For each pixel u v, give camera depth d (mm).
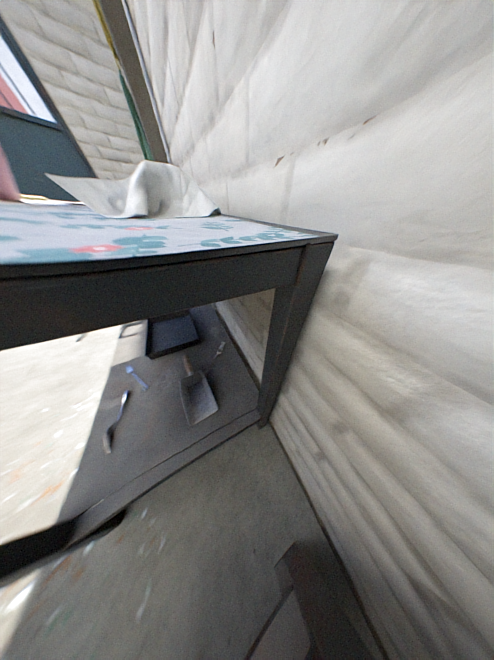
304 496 522
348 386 221
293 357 332
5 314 78
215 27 262
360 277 162
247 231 149
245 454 598
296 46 162
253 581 425
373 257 147
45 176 1730
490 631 180
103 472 429
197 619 400
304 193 189
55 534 346
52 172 1730
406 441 176
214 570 434
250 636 389
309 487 490
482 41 94
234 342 879
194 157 527
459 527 162
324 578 431
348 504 315
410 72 111
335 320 206
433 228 111
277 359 263
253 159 260
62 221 168
